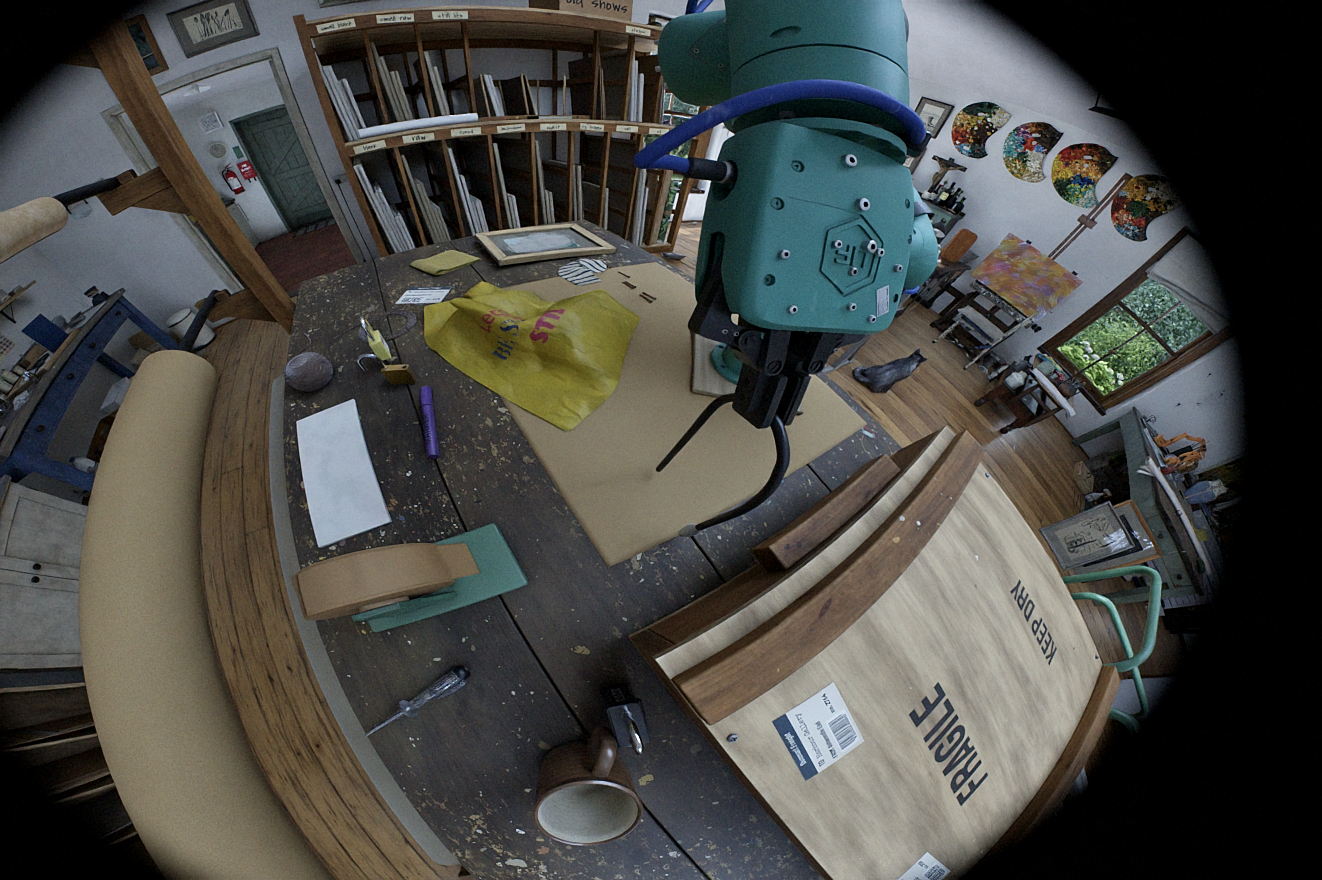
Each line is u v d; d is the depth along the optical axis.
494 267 0.670
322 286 0.663
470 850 0.124
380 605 0.189
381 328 0.545
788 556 0.230
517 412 0.433
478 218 1.694
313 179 3.055
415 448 0.401
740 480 0.377
